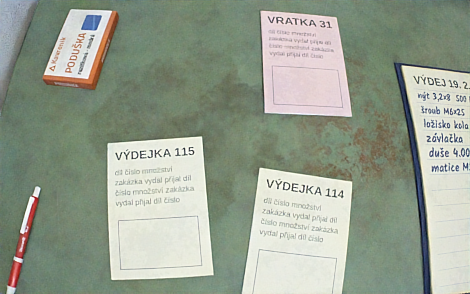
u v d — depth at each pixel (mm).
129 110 424
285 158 413
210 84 439
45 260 361
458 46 486
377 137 427
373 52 468
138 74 440
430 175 405
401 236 388
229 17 474
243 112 429
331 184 403
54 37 456
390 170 414
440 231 382
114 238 373
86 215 381
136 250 370
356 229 389
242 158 411
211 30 466
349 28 479
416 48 477
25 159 398
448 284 361
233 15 476
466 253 374
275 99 434
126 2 478
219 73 445
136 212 383
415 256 380
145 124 419
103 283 358
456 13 511
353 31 478
